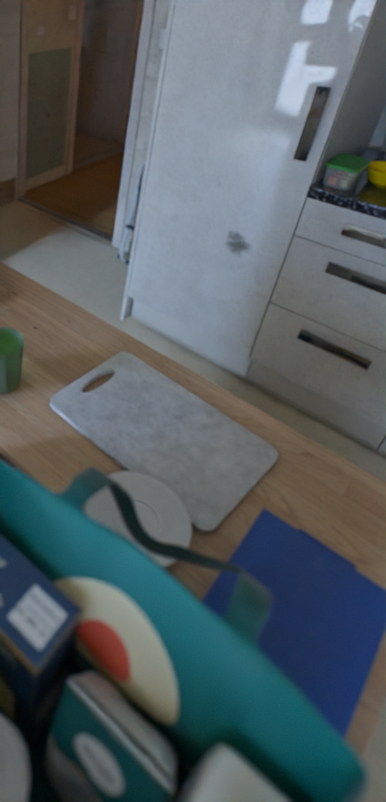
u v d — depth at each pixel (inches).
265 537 21.87
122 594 15.80
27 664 14.56
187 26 67.36
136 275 90.66
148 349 37.05
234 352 83.58
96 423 30.80
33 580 16.33
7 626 15.20
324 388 71.81
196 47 67.51
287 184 65.31
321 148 60.79
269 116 63.87
